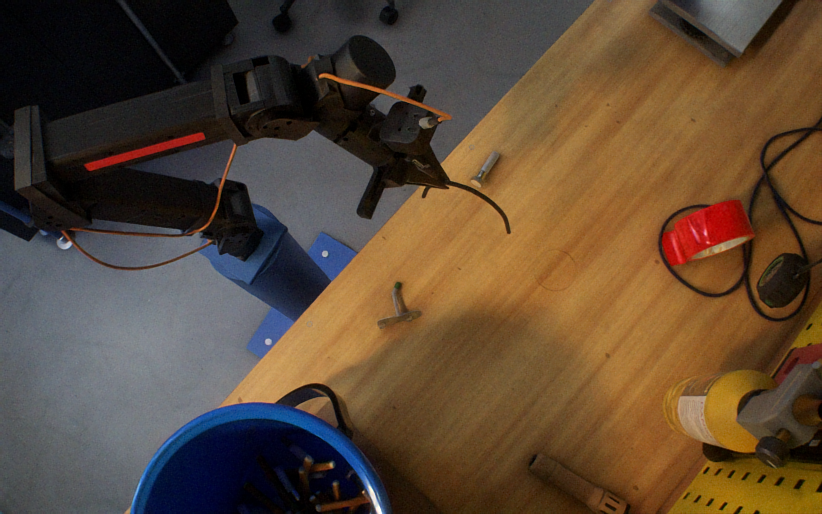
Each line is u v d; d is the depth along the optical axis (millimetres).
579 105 986
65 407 1837
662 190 945
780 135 948
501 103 994
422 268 941
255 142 1998
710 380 596
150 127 606
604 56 1003
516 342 907
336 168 1958
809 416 403
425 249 947
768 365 865
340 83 646
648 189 947
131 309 1896
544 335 906
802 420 413
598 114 980
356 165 1956
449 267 938
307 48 2067
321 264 1877
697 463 838
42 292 1929
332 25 2082
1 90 1454
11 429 1830
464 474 868
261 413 639
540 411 882
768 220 923
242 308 1874
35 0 1366
